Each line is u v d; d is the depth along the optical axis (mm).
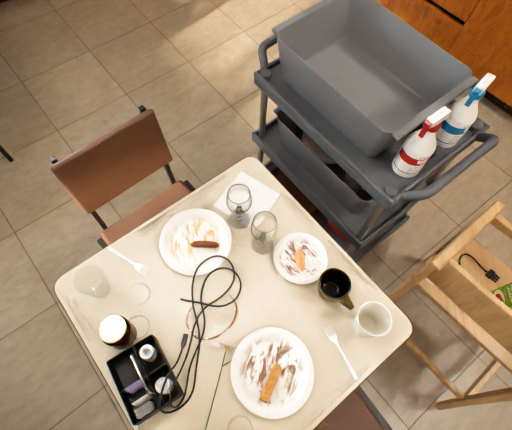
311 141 1695
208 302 1164
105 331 1017
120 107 2436
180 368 1084
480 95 1120
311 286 1190
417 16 2487
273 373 1062
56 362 1789
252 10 2842
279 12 2838
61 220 2095
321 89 1240
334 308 1162
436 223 2121
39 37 2681
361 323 1133
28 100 2446
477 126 1311
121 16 2790
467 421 1716
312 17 1337
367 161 1273
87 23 2752
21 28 2711
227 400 1052
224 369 1085
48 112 2409
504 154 2322
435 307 1922
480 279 1459
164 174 2230
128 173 1460
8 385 1750
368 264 2012
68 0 2846
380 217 1563
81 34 2705
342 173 1646
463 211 2155
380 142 1170
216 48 2672
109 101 2456
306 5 2874
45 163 2249
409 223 2118
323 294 1113
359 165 1266
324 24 1397
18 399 1727
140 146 1419
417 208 2159
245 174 1360
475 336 1370
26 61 2585
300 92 1368
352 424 1293
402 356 1821
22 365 1783
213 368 1085
